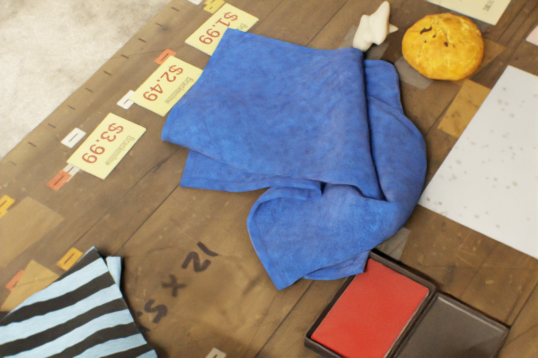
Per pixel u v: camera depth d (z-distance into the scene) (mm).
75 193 1037
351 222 962
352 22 1182
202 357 922
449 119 1090
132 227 1010
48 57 2404
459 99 1107
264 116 1072
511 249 988
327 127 1041
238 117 1065
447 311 944
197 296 961
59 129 1089
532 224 1004
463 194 1028
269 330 938
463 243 993
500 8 1191
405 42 1130
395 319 927
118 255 990
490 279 968
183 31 1177
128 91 1121
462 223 1006
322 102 1074
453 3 1197
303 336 933
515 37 1164
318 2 1203
